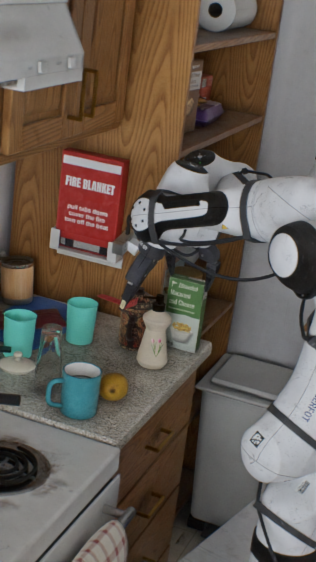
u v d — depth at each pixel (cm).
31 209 256.7
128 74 236.1
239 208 163.7
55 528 166.0
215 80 308.4
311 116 305.0
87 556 167.0
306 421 153.3
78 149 245.7
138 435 211.7
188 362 230.6
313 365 151.8
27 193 255.8
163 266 247.1
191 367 230.5
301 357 154.9
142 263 196.0
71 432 194.0
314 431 153.5
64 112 203.0
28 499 168.9
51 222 255.6
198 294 231.0
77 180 244.4
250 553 187.0
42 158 251.2
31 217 257.4
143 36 232.0
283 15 299.5
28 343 219.4
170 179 188.1
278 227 159.1
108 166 240.1
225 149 313.5
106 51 215.9
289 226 148.4
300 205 154.7
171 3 227.2
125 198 245.1
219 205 165.4
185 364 229.3
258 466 154.2
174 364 228.5
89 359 225.1
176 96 233.1
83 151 244.2
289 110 307.1
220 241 166.8
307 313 323.9
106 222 244.7
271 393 301.2
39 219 256.7
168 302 234.5
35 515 164.7
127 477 211.5
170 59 231.1
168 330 236.7
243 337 335.1
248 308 331.3
